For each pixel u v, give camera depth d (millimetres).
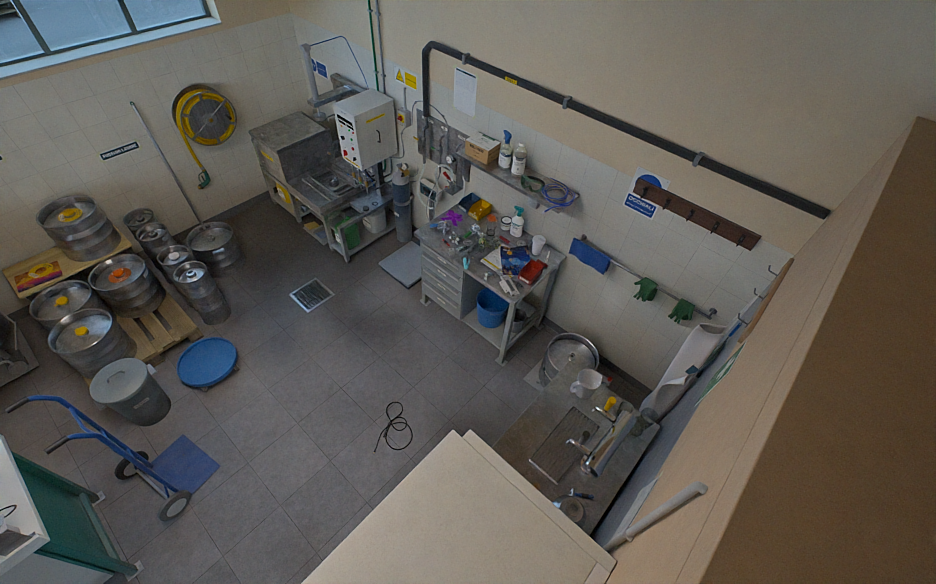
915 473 769
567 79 2534
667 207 2522
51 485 2550
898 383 887
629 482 2189
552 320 3872
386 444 3211
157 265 3903
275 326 3837
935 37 1517
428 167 3894
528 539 1247
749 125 2039
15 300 3662
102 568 2400
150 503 2892
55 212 3432
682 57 2075
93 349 3086
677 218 2537
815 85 1802
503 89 2880
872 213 1247
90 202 3547
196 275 3496
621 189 2685
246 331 3790
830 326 974
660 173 2460
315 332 3815
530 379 3598
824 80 1775
